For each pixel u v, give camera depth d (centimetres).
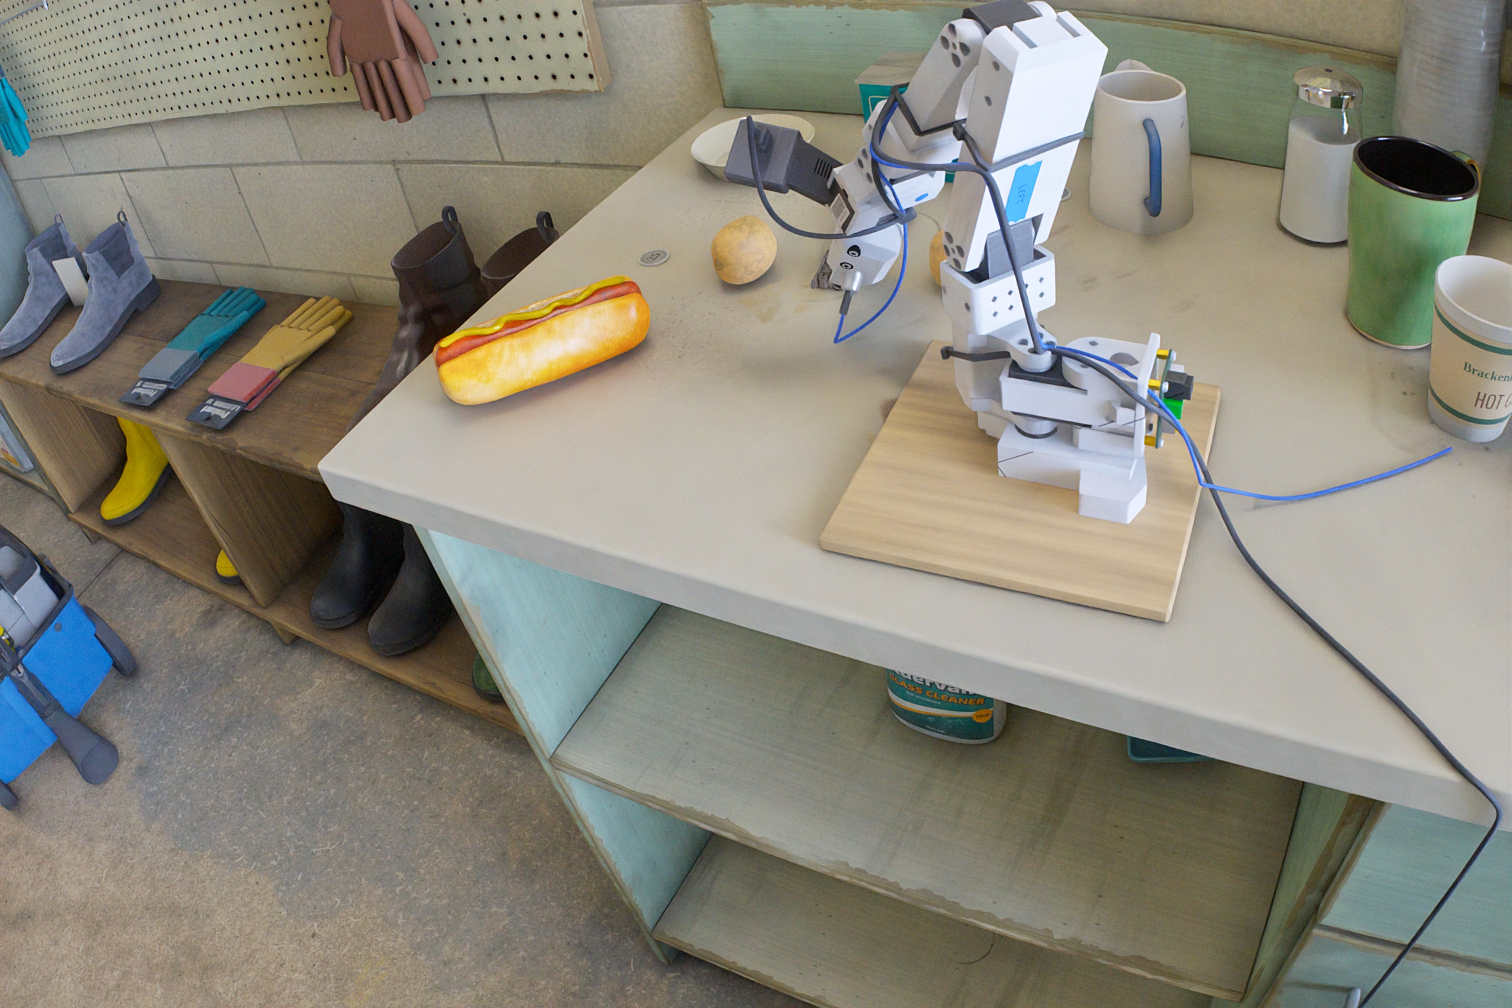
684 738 101.4
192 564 197.1
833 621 56.2
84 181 180.7
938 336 71.3
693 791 97.0
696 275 81.9
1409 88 64.0
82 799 170.2
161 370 155.5
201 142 153.5
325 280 163.2
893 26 90.7
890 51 87.4
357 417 129.0
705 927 128.3
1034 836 87.9
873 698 101.2
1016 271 46.4
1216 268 72.6
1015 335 55.7
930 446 62.1
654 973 135.7
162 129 156.1
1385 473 55.4
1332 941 59.6
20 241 204.4
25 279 208.5
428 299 130.5
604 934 141.0
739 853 135.2
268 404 145.6
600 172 121.7
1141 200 75.5
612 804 114.4
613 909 143.6
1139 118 71.3
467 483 68.4
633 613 110.0
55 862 160.2
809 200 87.9
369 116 132.2
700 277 81.6
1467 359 52.6
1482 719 43.5
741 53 100.1
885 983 119.2
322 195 148.5
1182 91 71.3
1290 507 55.4
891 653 55.7
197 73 138.0
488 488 67.6
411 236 145.6
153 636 199.0
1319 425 59.6
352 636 175.4
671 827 127.6
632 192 94.5
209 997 138.9
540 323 71.6
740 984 132.9
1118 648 51.1
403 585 172.5
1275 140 80.5
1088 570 53.5
